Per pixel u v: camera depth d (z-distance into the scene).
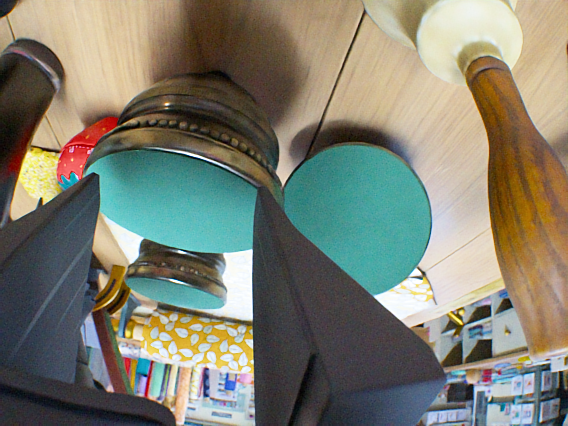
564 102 0.168
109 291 0.572
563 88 0.159
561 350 0.051
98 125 0.228
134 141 0.125
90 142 0.211
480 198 0.283
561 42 0.132
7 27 0.162
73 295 0.090
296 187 0.222
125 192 0.155
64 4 0.154
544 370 2.087
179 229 0.184
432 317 0.681
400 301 0.585
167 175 0.138
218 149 0.130
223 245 0.196
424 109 0.207
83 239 0.096
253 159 0.142
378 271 0.219
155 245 0.305
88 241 0.100
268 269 0.086
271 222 0.091
